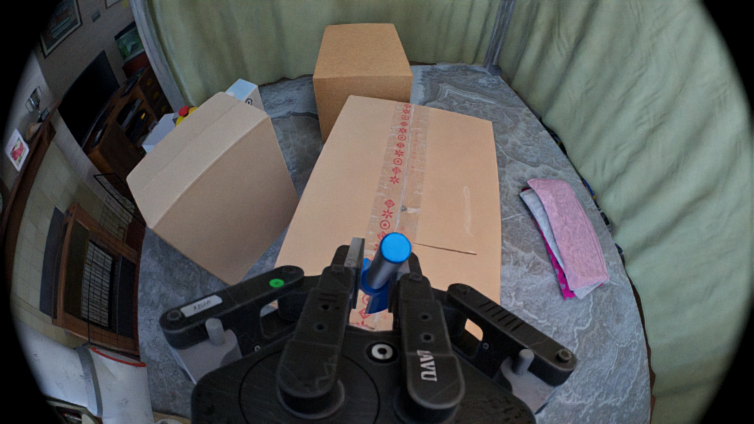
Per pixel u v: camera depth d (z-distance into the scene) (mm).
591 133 555
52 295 366
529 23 636
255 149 339
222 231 355
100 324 639
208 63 636
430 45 820
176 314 56
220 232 352
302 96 748
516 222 546
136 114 1412
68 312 415
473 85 823
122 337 790
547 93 707
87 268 693
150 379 311
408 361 51
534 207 532
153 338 364
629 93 379
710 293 161
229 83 752
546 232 502
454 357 53
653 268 385
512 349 68
